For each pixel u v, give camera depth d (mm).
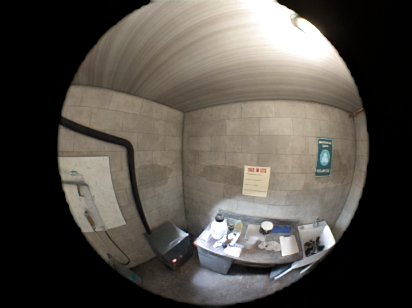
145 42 205
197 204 1383
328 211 388
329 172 510
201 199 1343
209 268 617
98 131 399
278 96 787
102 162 466
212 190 1253
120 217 511
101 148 468
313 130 658
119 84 459
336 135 452
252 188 1003
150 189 978
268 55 334
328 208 405
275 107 878
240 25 175
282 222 757
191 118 1429
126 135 728
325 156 564
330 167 507
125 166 716
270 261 305
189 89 825
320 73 220
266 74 520
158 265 502
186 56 409
